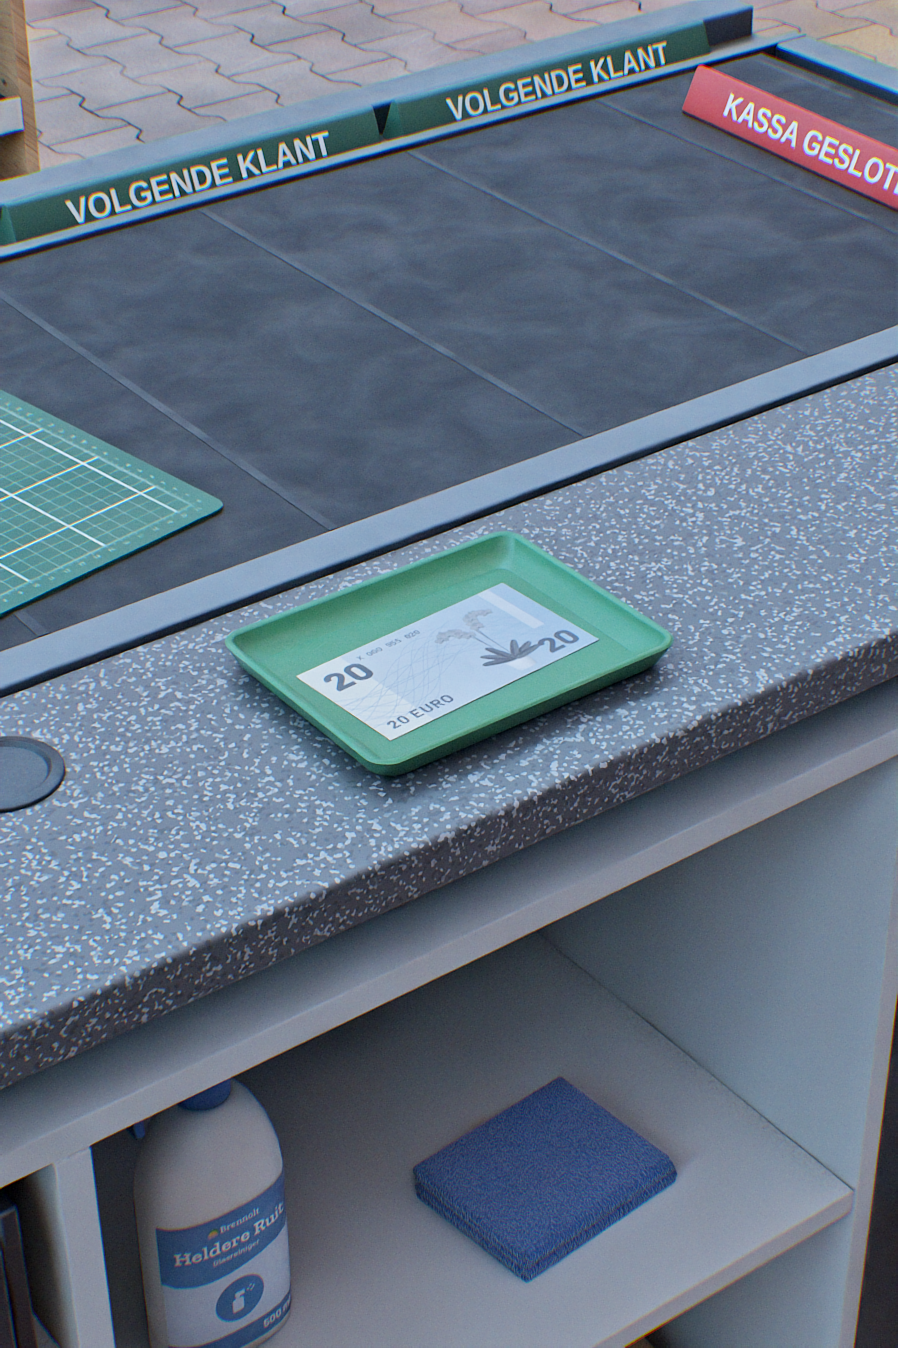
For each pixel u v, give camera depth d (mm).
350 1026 1644
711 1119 1567
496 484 1361
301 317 1552
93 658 1222
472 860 1120
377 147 1783
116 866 1083
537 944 1714
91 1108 1081
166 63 4544
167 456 1399
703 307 1561
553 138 1807
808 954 1471
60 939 1041
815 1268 1580
